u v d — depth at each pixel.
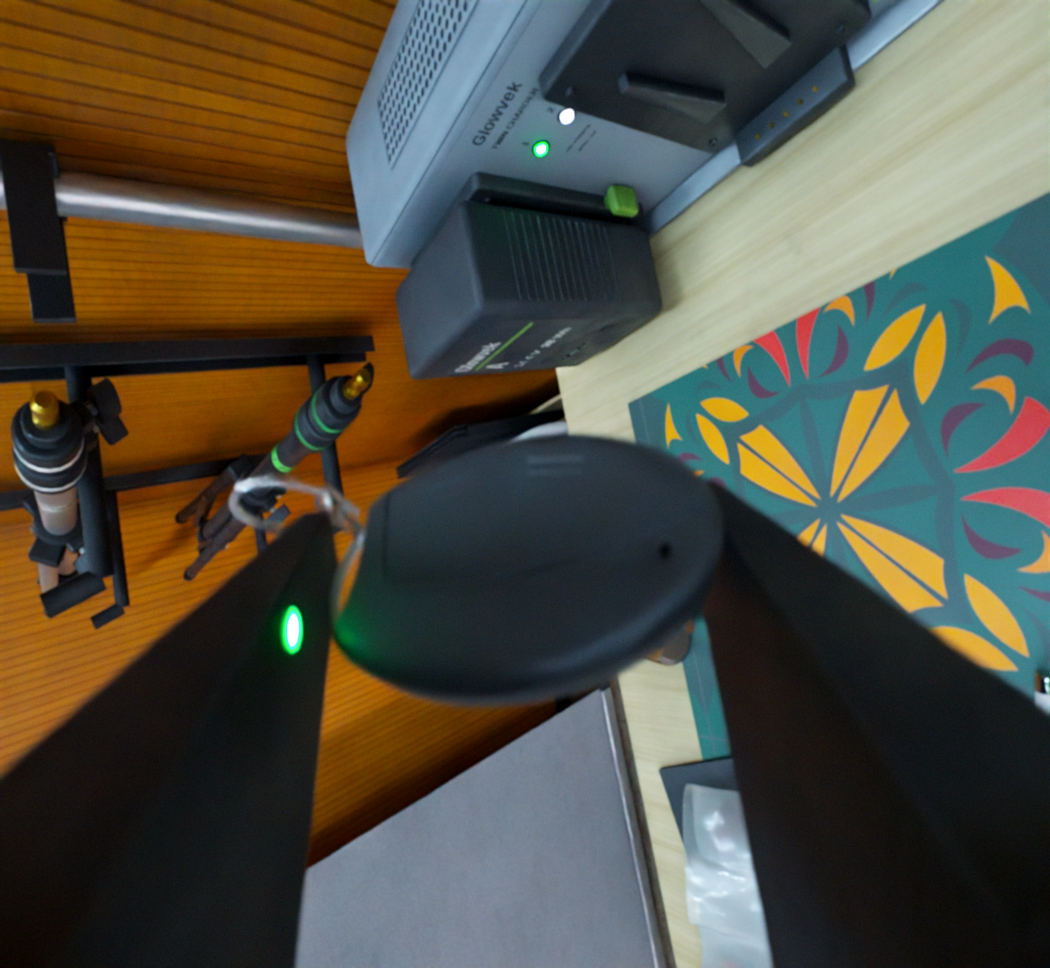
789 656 0.071
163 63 0.334
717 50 0.240
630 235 0.347
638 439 0.417
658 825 0.449
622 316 0.340
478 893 1.383
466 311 0.277
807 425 0.314
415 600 0.091
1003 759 0.052
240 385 0.838
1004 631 0.253
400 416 1.295
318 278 0.616
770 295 0.323
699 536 0.085
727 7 0.210
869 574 0.296
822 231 0.296
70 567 0.980
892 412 0.279
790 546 0.086
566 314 0.307
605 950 1.577
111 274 0.505
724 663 0.095
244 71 0.355
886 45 0.262
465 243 0.271
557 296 0.299
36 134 0.353
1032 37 0.224
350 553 0.104
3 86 0.319
